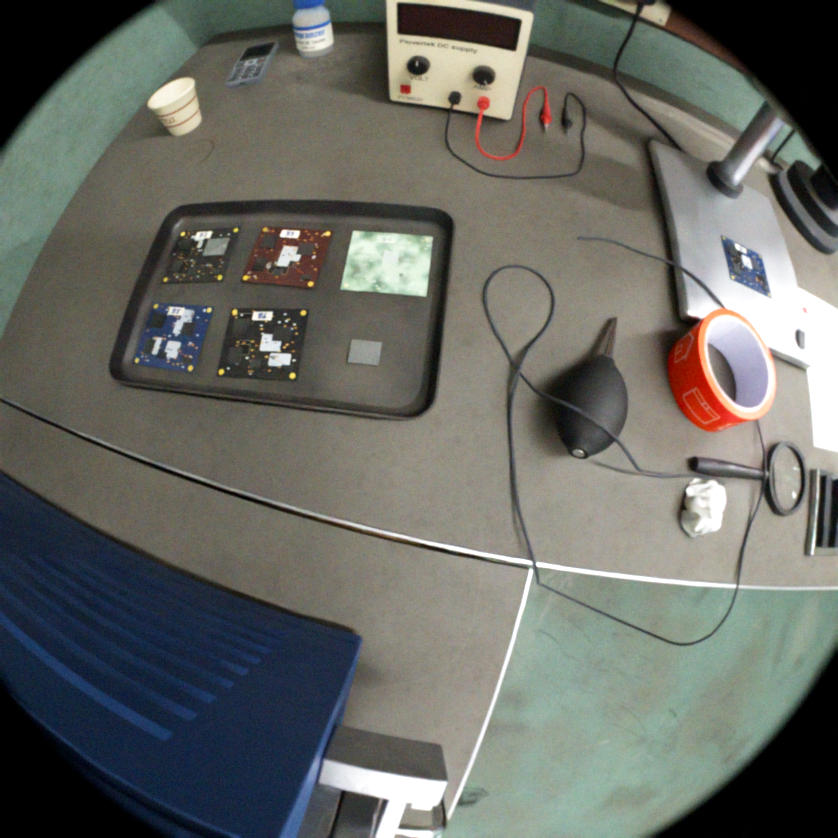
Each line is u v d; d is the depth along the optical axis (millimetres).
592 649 968
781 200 379
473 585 285
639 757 866
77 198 378
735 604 976
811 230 354
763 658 918
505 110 366
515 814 833
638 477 302
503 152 376
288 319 325
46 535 203
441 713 261
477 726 258
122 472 301
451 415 313
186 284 336
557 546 291
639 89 428
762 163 409
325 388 314
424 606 282
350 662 204
